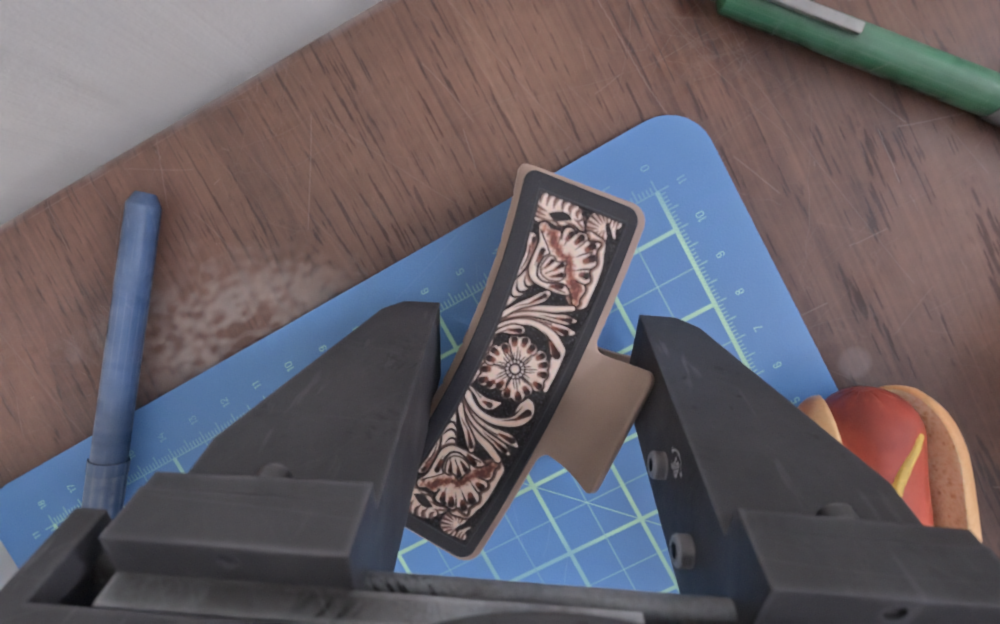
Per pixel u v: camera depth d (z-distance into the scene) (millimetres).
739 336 158
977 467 161
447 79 158
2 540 180
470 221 159
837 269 157
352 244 165
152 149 166
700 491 92
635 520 166
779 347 158
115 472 164
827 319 159
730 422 105
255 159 164
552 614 53
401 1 157
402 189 163
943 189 153
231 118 163
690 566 93
